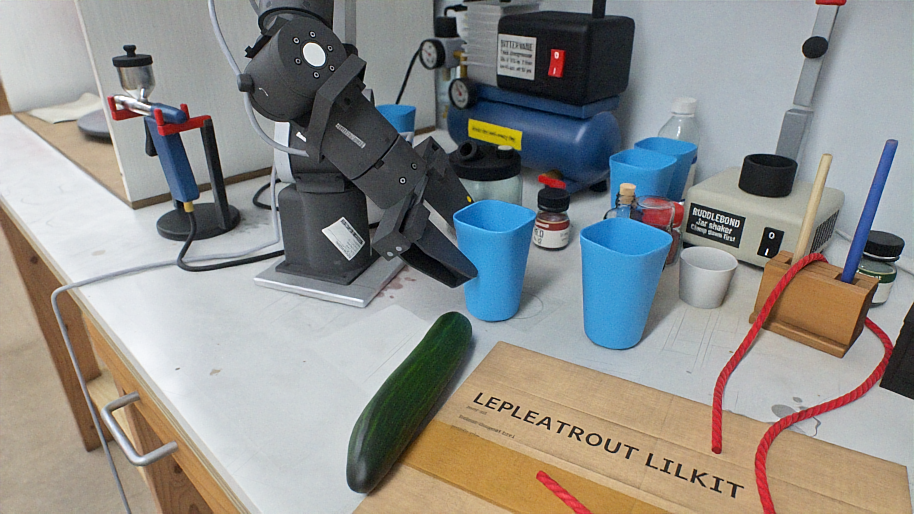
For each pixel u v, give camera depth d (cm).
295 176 58.2
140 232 75.2
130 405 81.9
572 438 42.4
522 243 52.9
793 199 63.0
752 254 63.5
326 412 45.7
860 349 52.1
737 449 41.3
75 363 67.3
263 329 55.7
